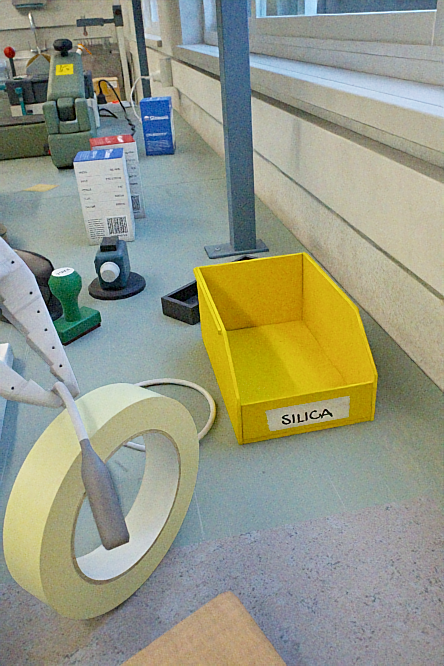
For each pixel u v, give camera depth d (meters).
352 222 0.567
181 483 0.322
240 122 0.659
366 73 0.666
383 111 0.474
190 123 1.778
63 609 0.260
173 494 0.320
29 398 0.280
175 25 1.774
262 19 1.101
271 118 0.793
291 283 0.540
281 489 0.370
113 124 1.741
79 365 0.520
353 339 0.434
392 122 0.461
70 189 1.082
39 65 1.837
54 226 0.887
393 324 0.567
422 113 0.416
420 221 0.436
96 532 0.348
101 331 0.575
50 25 5.042
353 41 0.704
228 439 0.417
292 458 0.395
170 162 1.232
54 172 1.217
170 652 0.253
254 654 0.257
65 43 1.411
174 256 0.744
